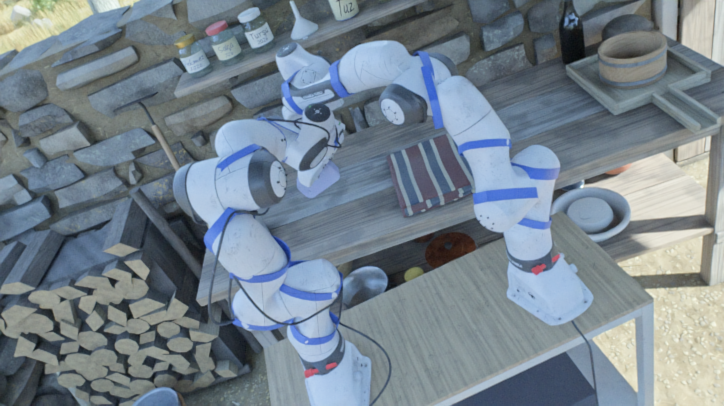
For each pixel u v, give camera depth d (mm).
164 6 1790
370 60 1202
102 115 2021
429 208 1560
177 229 2325
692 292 1958
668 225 1843
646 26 1849
